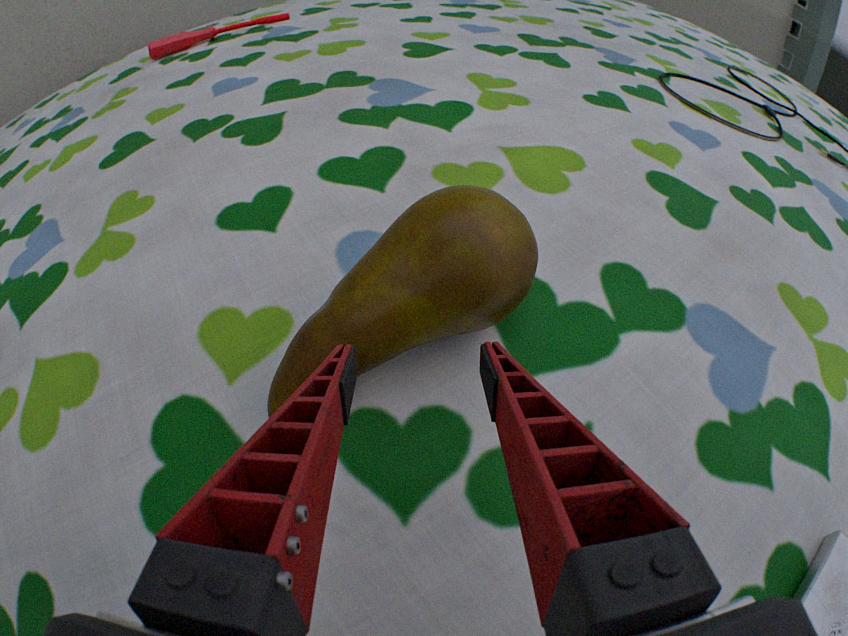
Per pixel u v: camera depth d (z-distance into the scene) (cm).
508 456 9.0
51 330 20.0
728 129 37.5
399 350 17.1
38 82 56.6
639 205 26.9
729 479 15.4
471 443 17.0
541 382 18.7
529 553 6.8
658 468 16.0
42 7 45.4
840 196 32.3
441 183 27.5
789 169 33.8
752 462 15.8
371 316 15.9
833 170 36.4
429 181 27.6
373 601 13.1
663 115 37.1
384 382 18.7
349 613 12.8
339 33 51.0
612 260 23.5
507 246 16.0
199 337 20.0
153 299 21.5
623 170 29.5
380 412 17.8
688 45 62.4
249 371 18.9
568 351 19.7
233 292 21.8
